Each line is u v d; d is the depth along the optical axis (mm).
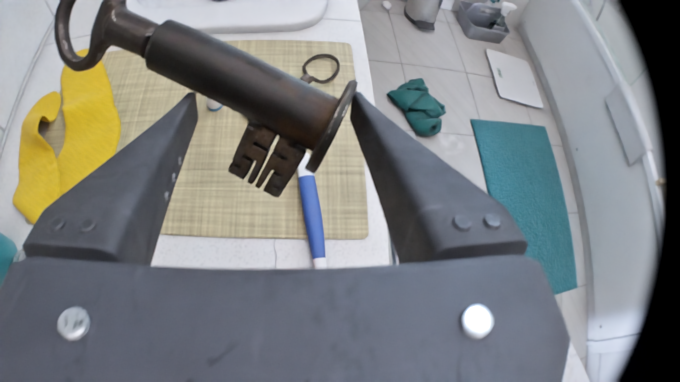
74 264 54
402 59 1443
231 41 384
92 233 66
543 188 1214
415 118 1296
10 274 51
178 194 320
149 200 85
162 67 126
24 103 369
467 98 1376
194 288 52
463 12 1461
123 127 347
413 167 88
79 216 70
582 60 1032
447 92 1384
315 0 393
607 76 876
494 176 1234
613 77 829
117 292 50
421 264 57
